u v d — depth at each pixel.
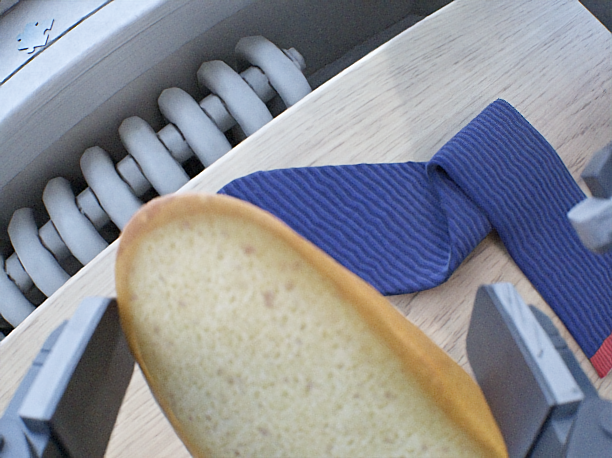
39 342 0.234
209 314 0.085
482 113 0.262
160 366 0.091
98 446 0.075
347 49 0.899
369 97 0.275
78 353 0.074
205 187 0.258
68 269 0.538
